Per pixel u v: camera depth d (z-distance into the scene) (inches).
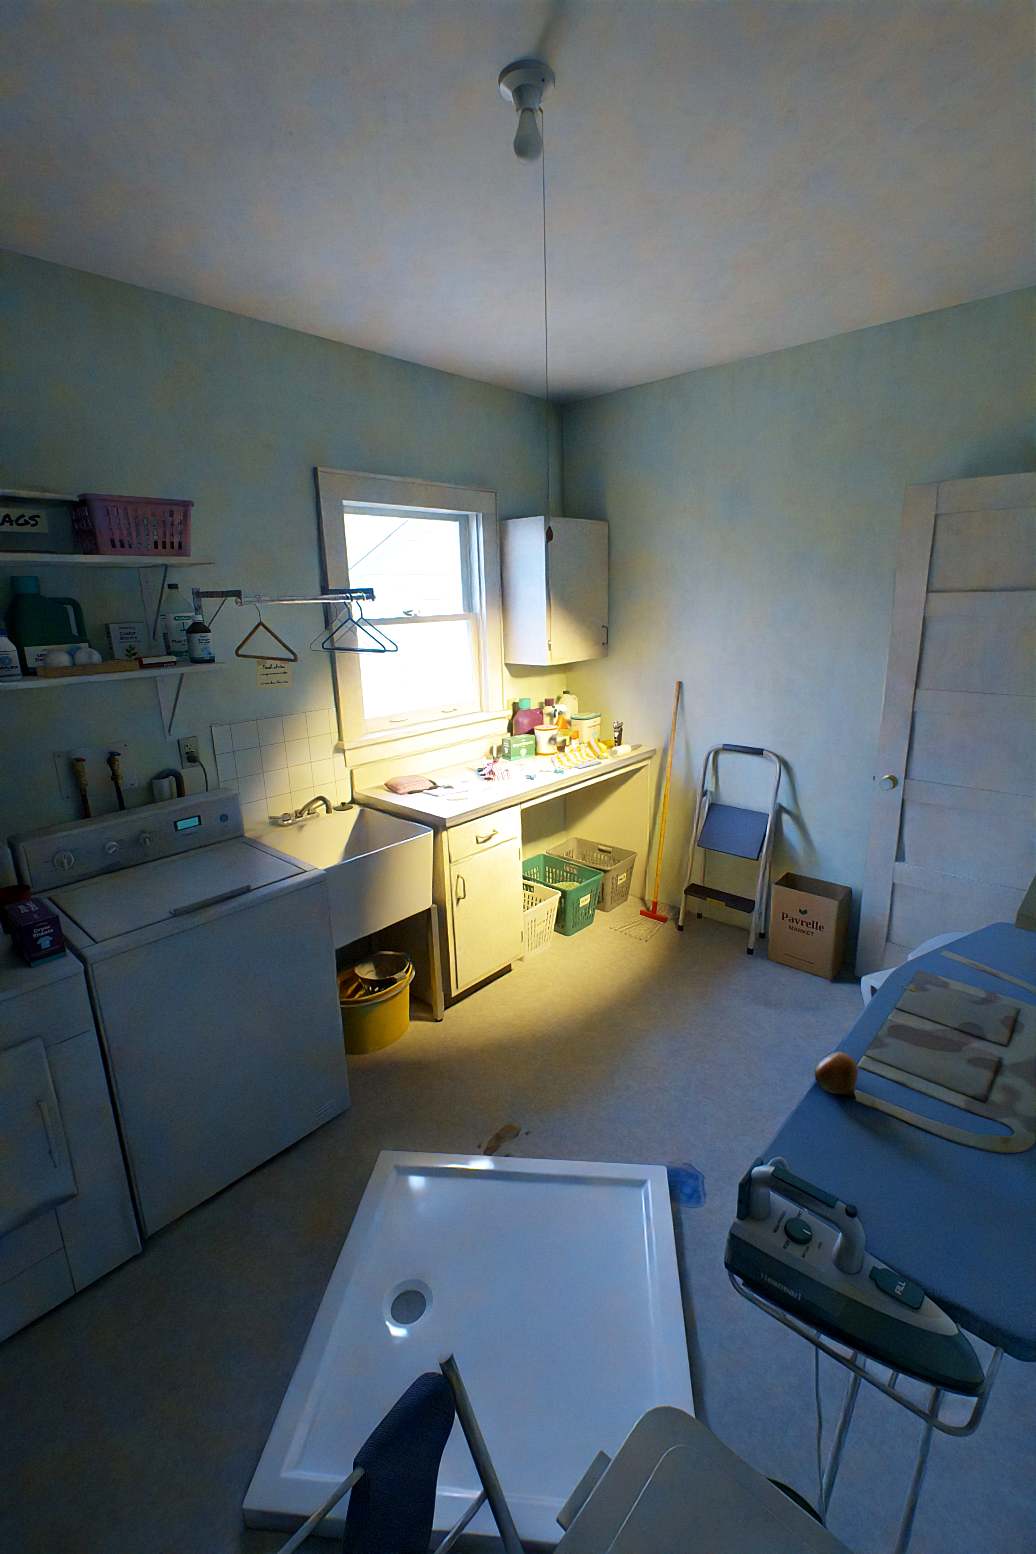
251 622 105.38
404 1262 73.78
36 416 82.29
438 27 48.96
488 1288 70.74
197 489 96.81
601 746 140.42
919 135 62.17
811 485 118.84
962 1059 50.95
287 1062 87.02
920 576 106.55
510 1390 61.55
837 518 117.16
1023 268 89.34
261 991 82.79
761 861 139.56
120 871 88.68
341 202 70.40
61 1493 56.01
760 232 78.53
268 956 82.78
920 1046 52.52
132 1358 65.87
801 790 131.02
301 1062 88.59
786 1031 111.64
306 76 53.25
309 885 85.38
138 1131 74.32
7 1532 53.74
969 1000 57.92
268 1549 52.40
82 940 70.80
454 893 112.51
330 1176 85.97
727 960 133.29
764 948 137.35
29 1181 65.03
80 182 65.94
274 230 75.44
